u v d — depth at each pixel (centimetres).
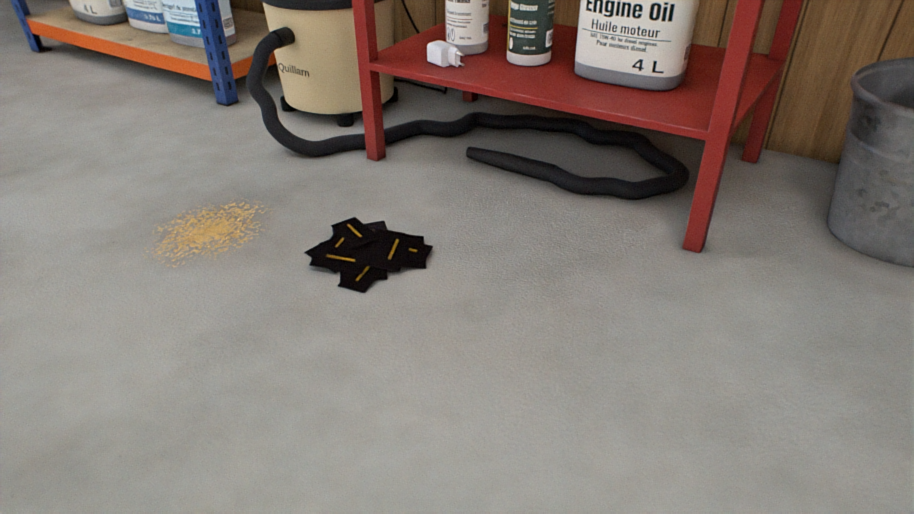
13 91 183.0
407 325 100.6
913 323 99.4
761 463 79.3
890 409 86.0
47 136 159.0
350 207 129.8
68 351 97.2
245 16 205.5
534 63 129.6
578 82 122.6
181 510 75.3
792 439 82.2
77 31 193.9
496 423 84.7
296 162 146.1
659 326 99.6
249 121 164.9
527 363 93.5
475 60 133.8
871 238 111.6
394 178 139.4
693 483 77.2
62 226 125.6
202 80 189.0
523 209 128.1
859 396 87.8
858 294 105.1
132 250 118.6
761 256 113.9
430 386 90.1
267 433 84.1
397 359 94.6
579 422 84.7
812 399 87.4
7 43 217.3
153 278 111.6
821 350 94.9
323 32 148.5
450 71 128.8
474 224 124.0
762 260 113.0
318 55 151.7
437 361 94.1
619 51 117.4
